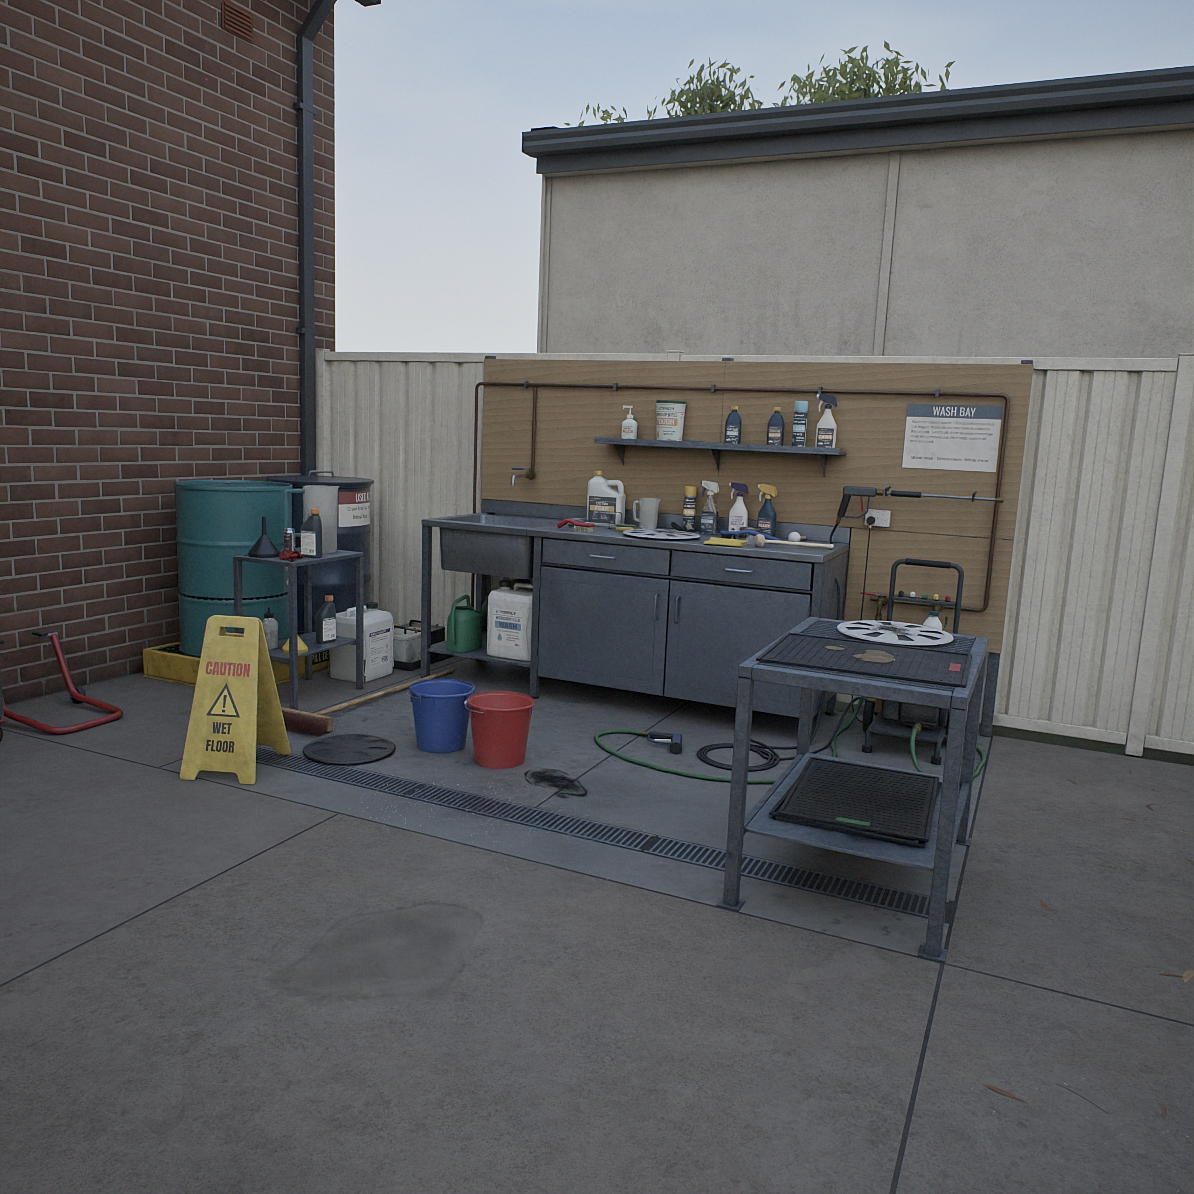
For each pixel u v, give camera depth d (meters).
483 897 2.905
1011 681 4.724
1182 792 4.058
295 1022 2.268
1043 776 4.184
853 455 4.788
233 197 5.474
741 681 2.801
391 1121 1.960
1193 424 4.288
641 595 4.714
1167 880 3.216
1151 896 3.095
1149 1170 1.913
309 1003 2.344
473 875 3.044
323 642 4.945
